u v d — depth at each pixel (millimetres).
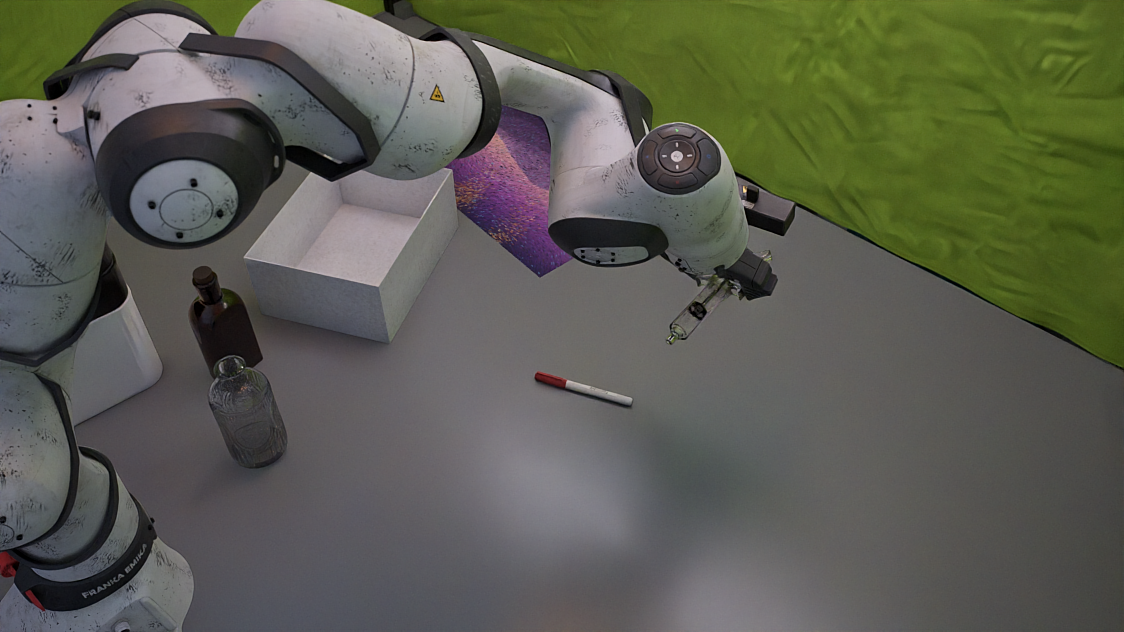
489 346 1327
